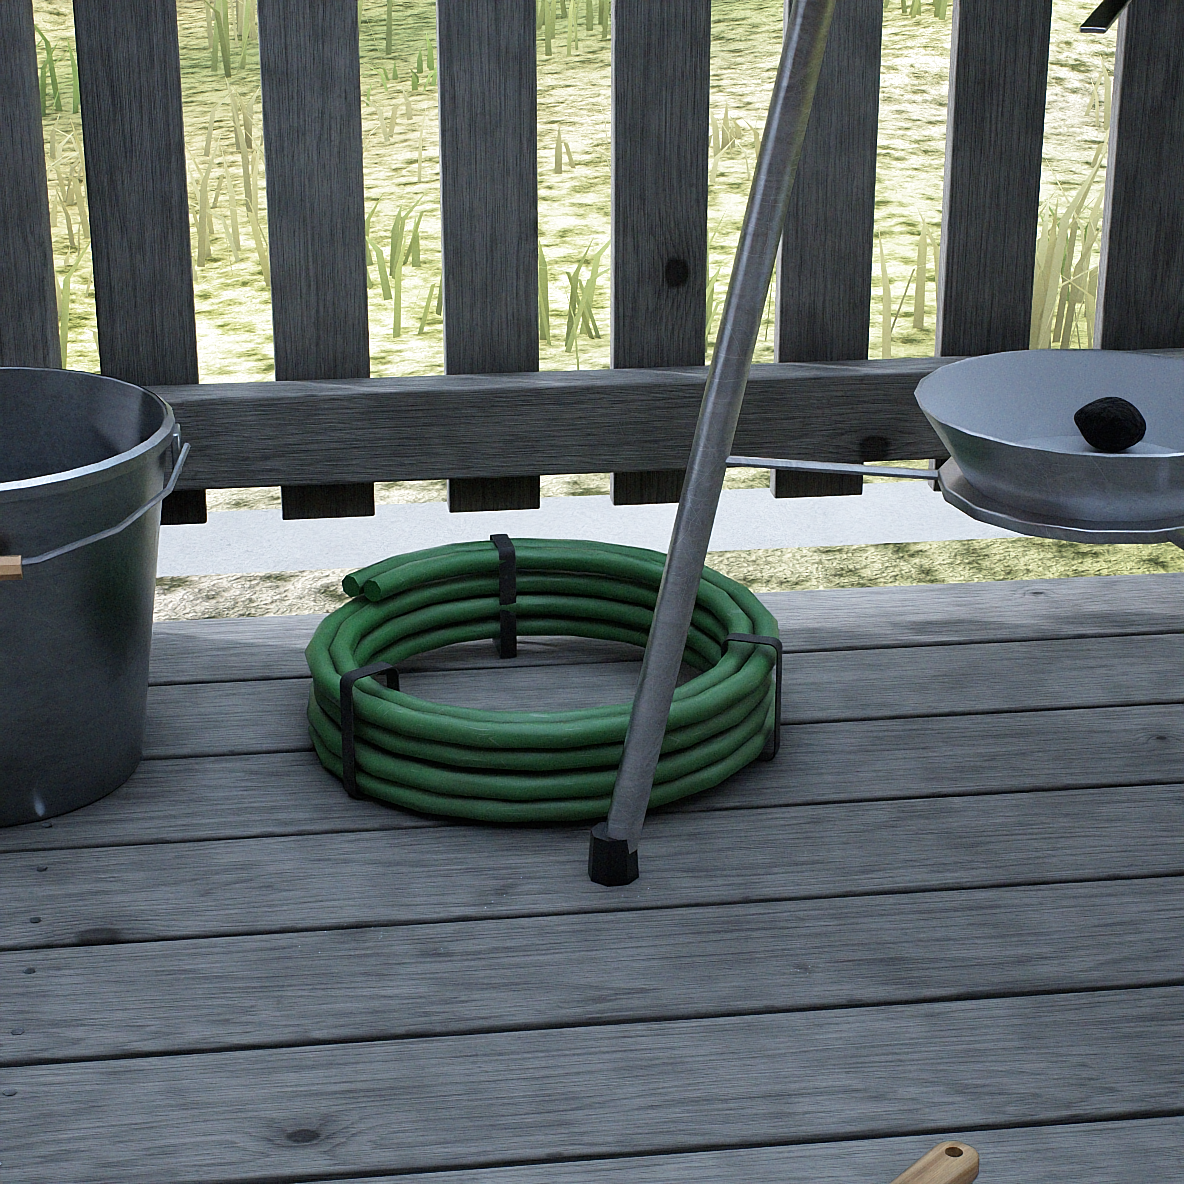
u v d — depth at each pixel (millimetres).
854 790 1623
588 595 1828
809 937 1440
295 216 1788
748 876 1511
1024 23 1808
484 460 1831
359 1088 1292
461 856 1535
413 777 1571
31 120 1687
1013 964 1412
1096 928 1451
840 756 1672
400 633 1766
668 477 1898
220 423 1795
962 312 1882
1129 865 1525
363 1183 1213
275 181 1777
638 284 1840
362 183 1786
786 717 1730
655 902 1481
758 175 1332
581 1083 1296
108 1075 1304
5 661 1515
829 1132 1256
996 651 1842
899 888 1499
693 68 1788
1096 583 1973
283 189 1780
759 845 1549
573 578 1812
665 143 1805
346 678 1580
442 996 1378
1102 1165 1228
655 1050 1326
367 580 1742
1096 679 1793
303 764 1659
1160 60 1832
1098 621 1897
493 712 1562
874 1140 1248
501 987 1387
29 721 1541
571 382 1825
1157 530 1284
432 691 1772
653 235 1828
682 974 1401
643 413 1835
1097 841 1555
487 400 1815
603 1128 1258
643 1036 1340
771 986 1388
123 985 1389
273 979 1395
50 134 3914
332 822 1579
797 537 2109
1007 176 1848
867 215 1844
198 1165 1228
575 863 1527
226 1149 1240
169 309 1800
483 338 1839
